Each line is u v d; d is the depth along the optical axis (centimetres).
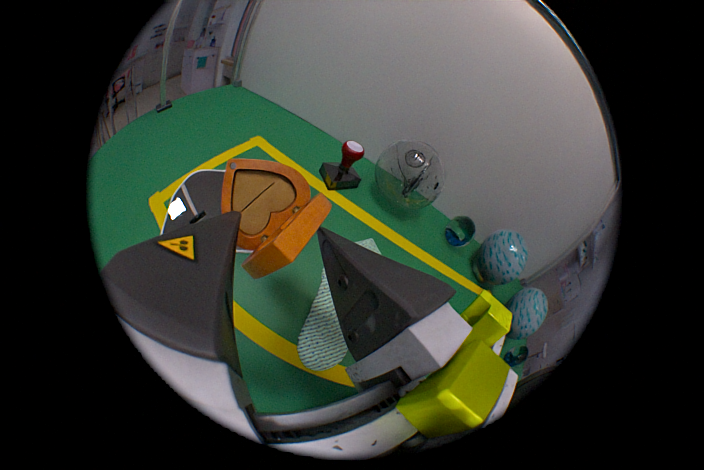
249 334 10.8
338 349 13.3
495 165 31.1
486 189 35.1
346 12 24.3
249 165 6.7
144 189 11.3
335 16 25.6
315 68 36.2
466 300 25.7
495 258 26.1
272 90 44.5
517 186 30.0
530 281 36.5
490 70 20.6
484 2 9.5
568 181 18.5
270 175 7.5
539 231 30.3
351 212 29.9
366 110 38.3
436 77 27.5
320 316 15.7
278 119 40.8
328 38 30.1
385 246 27.8
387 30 24.9
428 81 28.8
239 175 6.7
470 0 11.2
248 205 7.1
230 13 73.9
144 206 10.3
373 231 29.0
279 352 10.9
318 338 13.6
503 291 32.5
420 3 17.5
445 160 36.7
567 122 12.9
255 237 7.0
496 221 37.5
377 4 20.9
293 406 5.6
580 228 17.1
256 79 44.0
